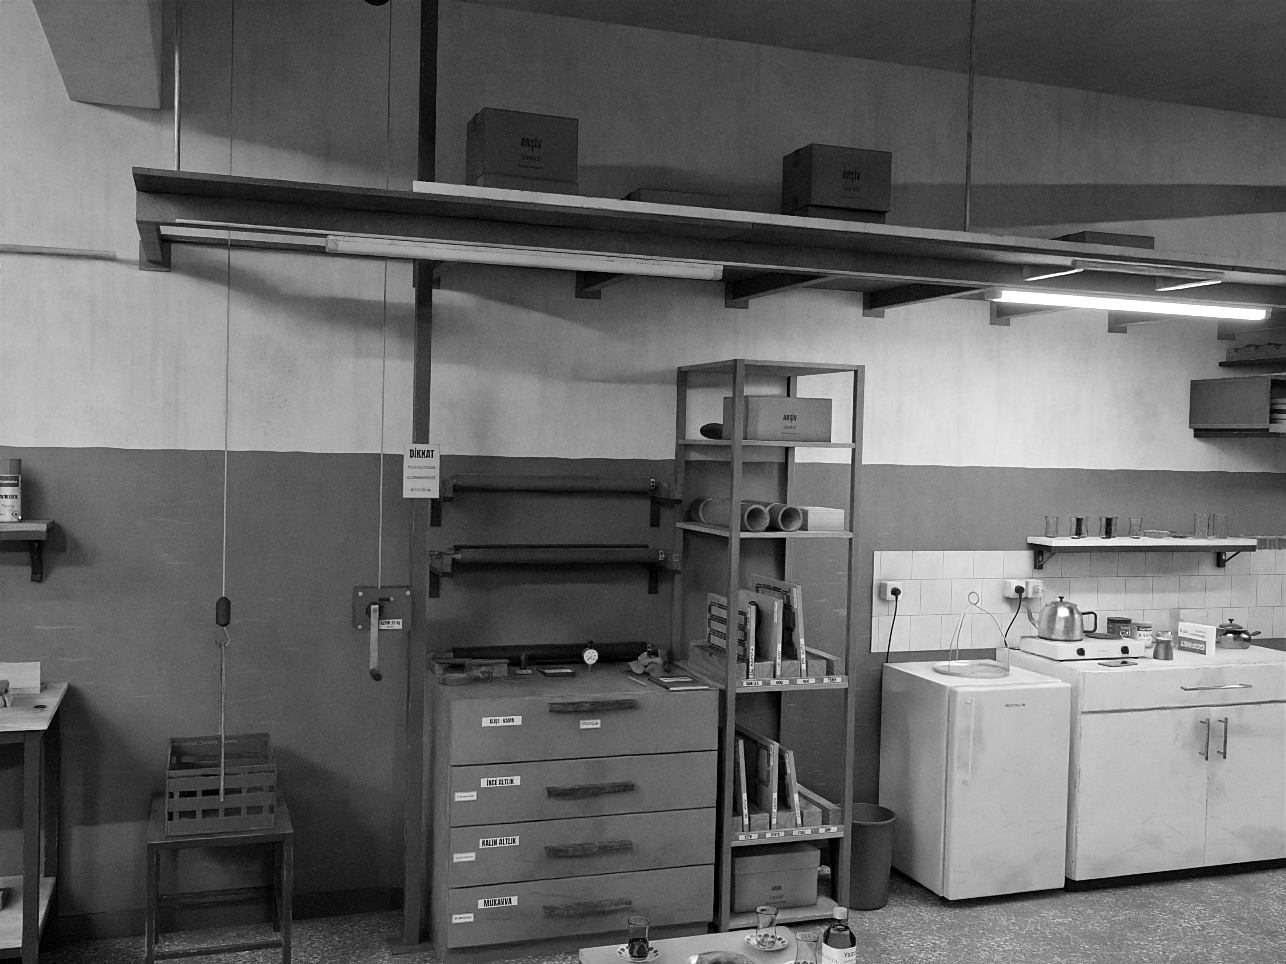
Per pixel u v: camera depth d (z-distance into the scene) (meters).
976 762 4.719
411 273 4.528
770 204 4.985
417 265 4.184
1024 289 4.288
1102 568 5.566
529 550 4.493
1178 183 5.642
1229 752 5.127
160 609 4.286
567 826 4.174
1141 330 5.602
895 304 4.942
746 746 4.678
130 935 4.278
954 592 5.318
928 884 4.839
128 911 4.273
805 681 4.461
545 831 4.149
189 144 4.266
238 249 4.330
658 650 4.760
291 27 4.363
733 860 4.490
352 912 4.523
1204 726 5.080
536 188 4.217
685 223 3.649
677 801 4.301
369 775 4.539
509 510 4.677
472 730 4.057
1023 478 5.422
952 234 3.930
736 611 4.361
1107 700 4.916
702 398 4.917
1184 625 5.466
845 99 5.079
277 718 4.426
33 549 4.032
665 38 4.817
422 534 4.207
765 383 5.004
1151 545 5.453
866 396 5.156
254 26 4.323
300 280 4.401
